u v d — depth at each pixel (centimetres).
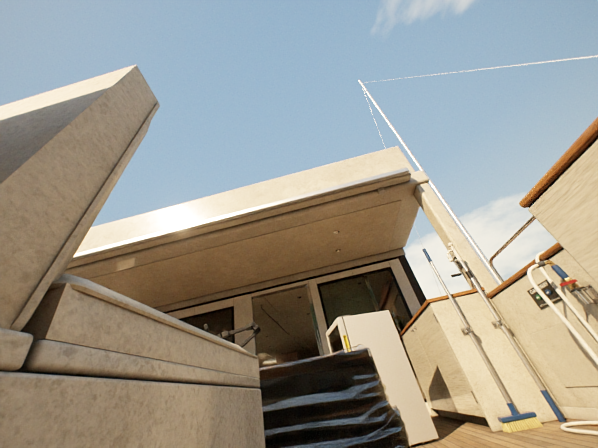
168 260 311.0
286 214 283.7
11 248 16.4
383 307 579.2
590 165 65.1
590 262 70.4
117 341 22.5
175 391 27.3
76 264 296.3
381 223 323.7
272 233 301.1
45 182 19.8
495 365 169.6
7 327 15.2
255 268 366.1
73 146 23.2
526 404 156.1
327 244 344.3
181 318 400.5
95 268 300.9
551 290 138.7
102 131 27.4
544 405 154.3
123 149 30.1
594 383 127.7
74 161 22.9
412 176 278.9
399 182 273.4
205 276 360.5
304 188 307.2
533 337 159.7
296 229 302.7
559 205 75.1
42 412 15.2
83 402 17.7
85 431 17.3
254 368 55.0
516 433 140.2
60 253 19.3
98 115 27.4
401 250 392.8
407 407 166.8
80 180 23.0
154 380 25.9
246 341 193.2
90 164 24.6
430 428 161.1
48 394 15.8
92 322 20.6
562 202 74.1
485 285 204.8
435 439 164.2
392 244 379.3
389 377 176.6
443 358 200.0
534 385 160.3
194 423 29.1
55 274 18.5
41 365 16.2
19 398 14.3
